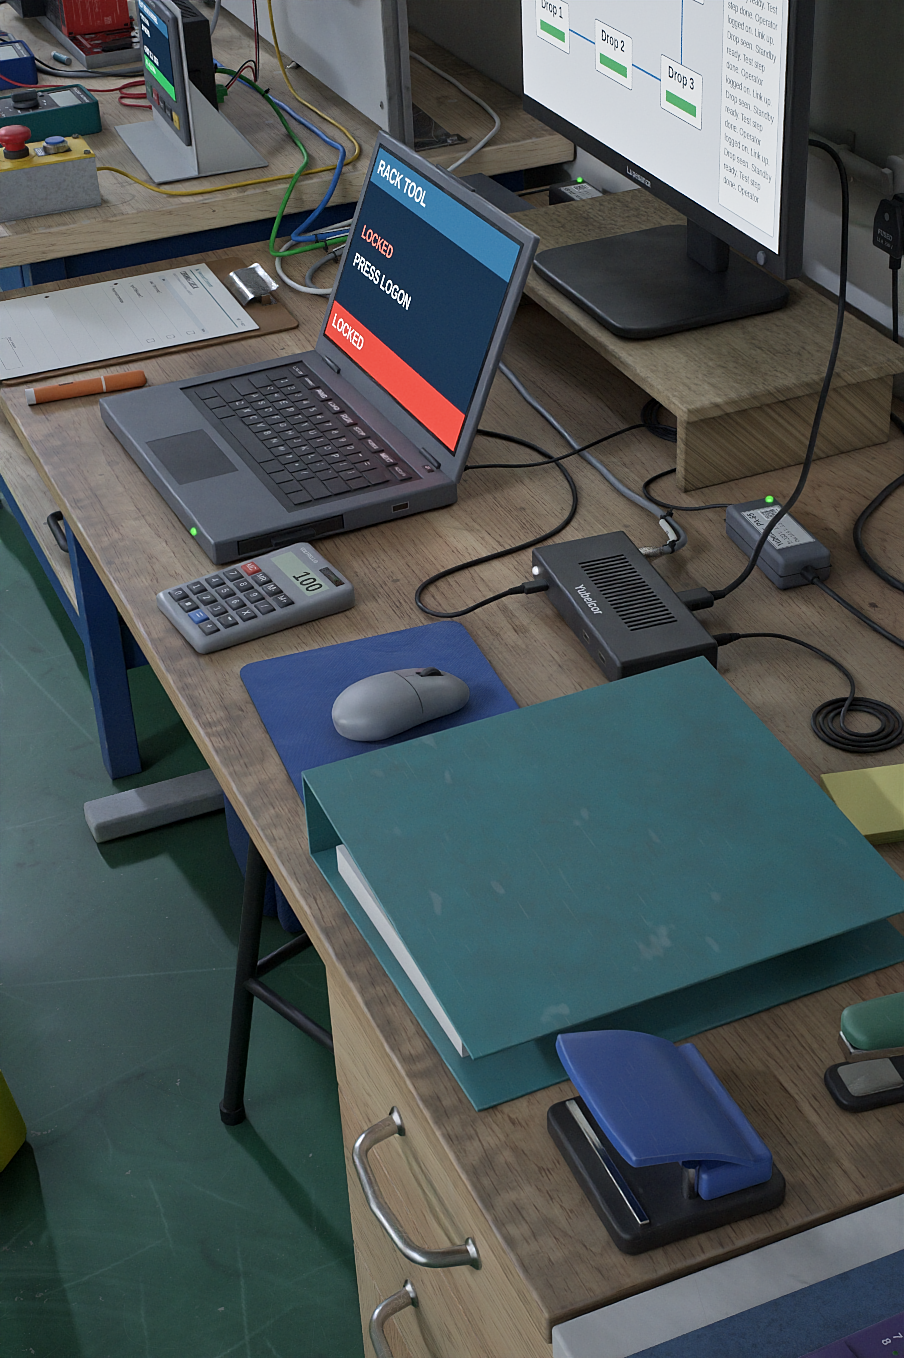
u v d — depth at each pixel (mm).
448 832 1399
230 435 2006
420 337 1971
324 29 2654
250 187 2480
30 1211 2206
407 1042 1320
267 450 1975
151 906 2626
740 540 1817
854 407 1947
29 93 2656
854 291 2097
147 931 2585
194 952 2547
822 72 2052
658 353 1949
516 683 1662
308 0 2683
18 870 2700
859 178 1998
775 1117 1251
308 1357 2031
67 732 2963
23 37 3062
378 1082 1449
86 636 2746
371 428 2003
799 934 1324
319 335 2154
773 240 1805
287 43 2807
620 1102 1169
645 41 1931
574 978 1294
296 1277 2115
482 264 1884
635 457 1982
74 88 2714
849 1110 1250
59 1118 2319
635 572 1740
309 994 2473
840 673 1654
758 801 1422
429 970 1300
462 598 1777
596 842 1391
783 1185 1186
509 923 1332
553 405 2084
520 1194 1209
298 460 1952
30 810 2809
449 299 1930
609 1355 1111
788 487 1918
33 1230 2183
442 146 2569
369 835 1396
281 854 1489
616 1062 1201
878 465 1946
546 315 2273
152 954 2548
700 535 1850
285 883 1473
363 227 2086
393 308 2021
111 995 2488
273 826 1518
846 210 1903
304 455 1962
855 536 1821
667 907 1343
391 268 2030
